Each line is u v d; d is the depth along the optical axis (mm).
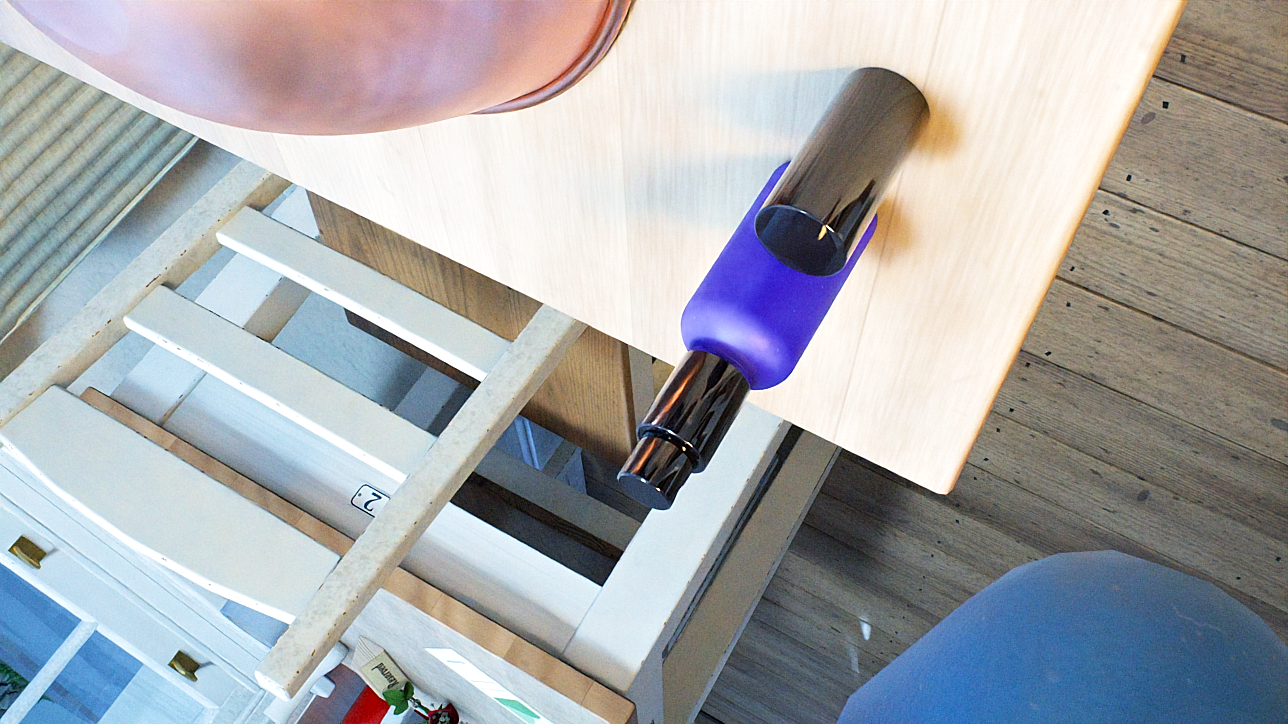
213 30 280
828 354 406
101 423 980
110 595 1849
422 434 991
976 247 324
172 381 1344
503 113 396
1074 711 53
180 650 1929
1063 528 1916
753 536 1854
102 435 973
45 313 1747
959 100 286
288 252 1096
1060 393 1644
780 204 273
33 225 1518
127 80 320
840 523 2342
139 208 1833
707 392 299
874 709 64
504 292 1222
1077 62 260
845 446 451
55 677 1805
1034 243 311
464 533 1243
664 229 400
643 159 375
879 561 2391
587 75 356
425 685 1558
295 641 875
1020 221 307
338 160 489
